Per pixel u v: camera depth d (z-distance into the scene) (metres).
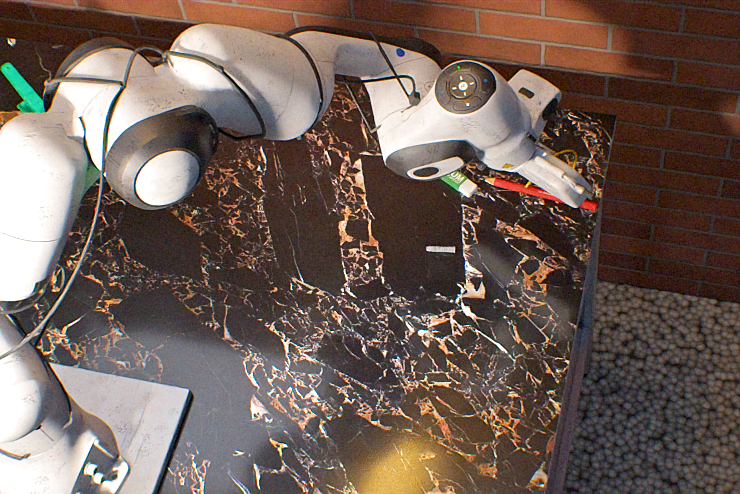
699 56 1.997
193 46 1.265
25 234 1.251
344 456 1.637
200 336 1.759
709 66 2.011
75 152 1.243
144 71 1.276
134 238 1.863
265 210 1.863
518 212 1.810
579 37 2.033
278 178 1.892
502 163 1.561
